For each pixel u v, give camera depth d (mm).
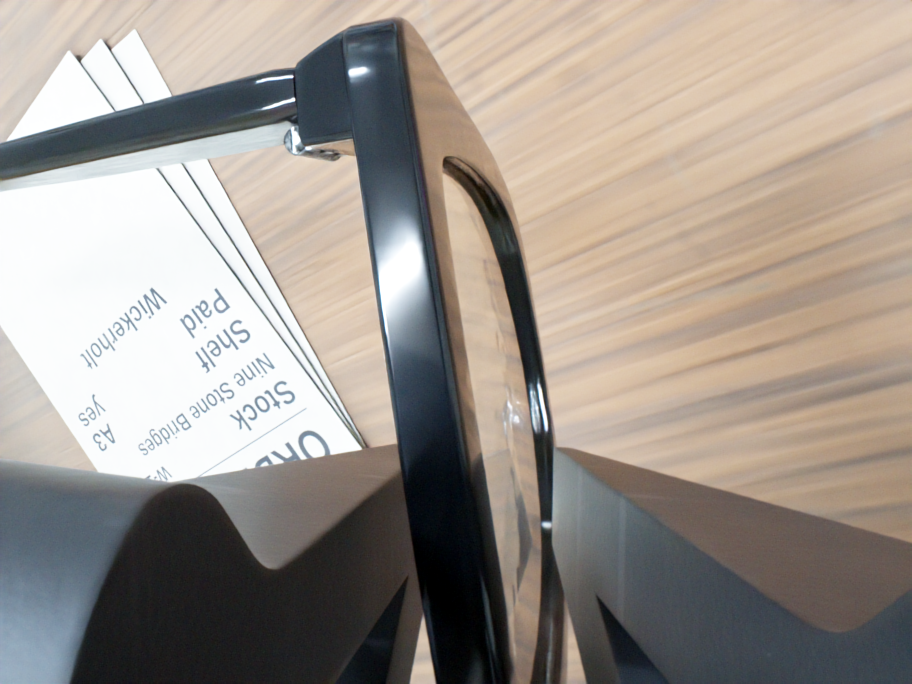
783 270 139
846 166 130
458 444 63
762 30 132
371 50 70
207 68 196
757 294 143
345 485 67
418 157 66
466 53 160
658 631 58
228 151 90
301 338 202
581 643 79
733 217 141
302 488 65
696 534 54
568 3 147
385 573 69
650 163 147
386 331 66
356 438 199
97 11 211
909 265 129
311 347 202
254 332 207
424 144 68
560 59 150
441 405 63
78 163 94
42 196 239
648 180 148
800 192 135
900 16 122
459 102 87
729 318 146
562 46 150
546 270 163
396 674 73
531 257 164
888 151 127
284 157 191
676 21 138
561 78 151
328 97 73
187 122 83
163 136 85
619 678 67
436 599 64
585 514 77
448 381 63
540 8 150
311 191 189
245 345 210
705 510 61
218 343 215
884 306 133
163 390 232
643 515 61
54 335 253
